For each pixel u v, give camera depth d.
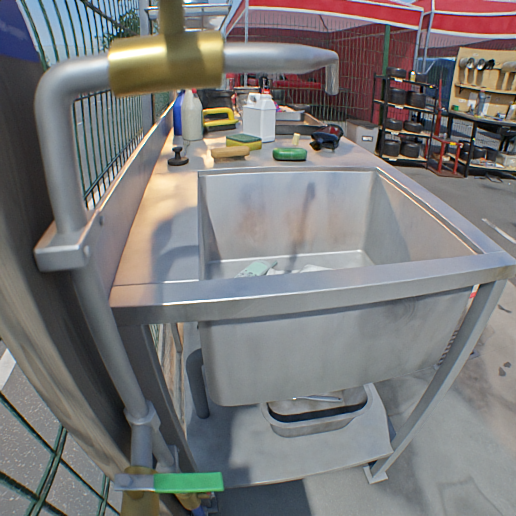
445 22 4.385
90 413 0.251
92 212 0.230
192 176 0.716
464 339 0.531
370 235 0.892
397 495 0.829
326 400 0.937
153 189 0.653
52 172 0.177
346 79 7.569
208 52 0.154
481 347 1.366
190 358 0.760
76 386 0.231
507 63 3.525
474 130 3.487
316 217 0.868
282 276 0.405
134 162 0.539
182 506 0.555
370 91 6.530
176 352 1.402
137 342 0.385
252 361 0.474
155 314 0.364
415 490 0.837
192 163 0.803
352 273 0.411
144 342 0.387
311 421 0.756
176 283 0.389
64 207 0.191
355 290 0.392
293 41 8.053
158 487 0.226
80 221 0.204
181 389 1.234
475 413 1.058
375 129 3.582
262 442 0.830
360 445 0.805
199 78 0.164
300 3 4.024
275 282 0.394
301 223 0.871
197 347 1.140
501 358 1.289
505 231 2.506
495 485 0.842
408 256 0.709
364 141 3.657
